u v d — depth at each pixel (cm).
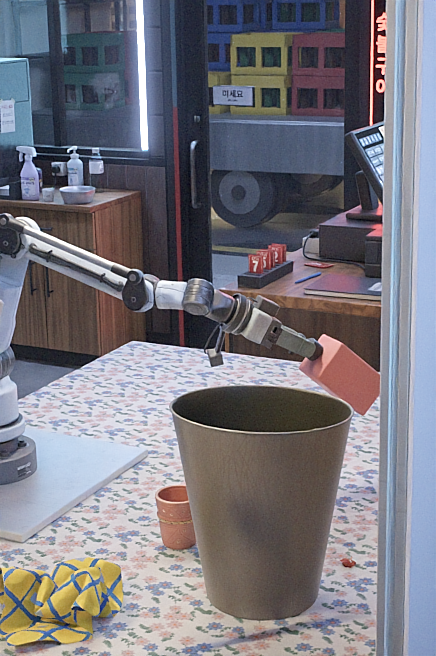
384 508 123.1
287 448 167.6
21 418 227.3
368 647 169.4
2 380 223.0
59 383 283.9
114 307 578.6
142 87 574.5
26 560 197.2
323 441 168.9
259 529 171.9
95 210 555.0
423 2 108.6
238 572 175.0
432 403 124.4
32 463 227.0
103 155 597.6
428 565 129.5
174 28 562.9
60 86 603.2
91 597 172.0
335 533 204.3
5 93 584.3
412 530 122.6
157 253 593.3
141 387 279.8
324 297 338.0
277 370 289.7
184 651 169.4
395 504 123.2
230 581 176.2
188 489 178.2
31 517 209.1
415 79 110.7
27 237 211.9
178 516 196.9
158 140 577.3
